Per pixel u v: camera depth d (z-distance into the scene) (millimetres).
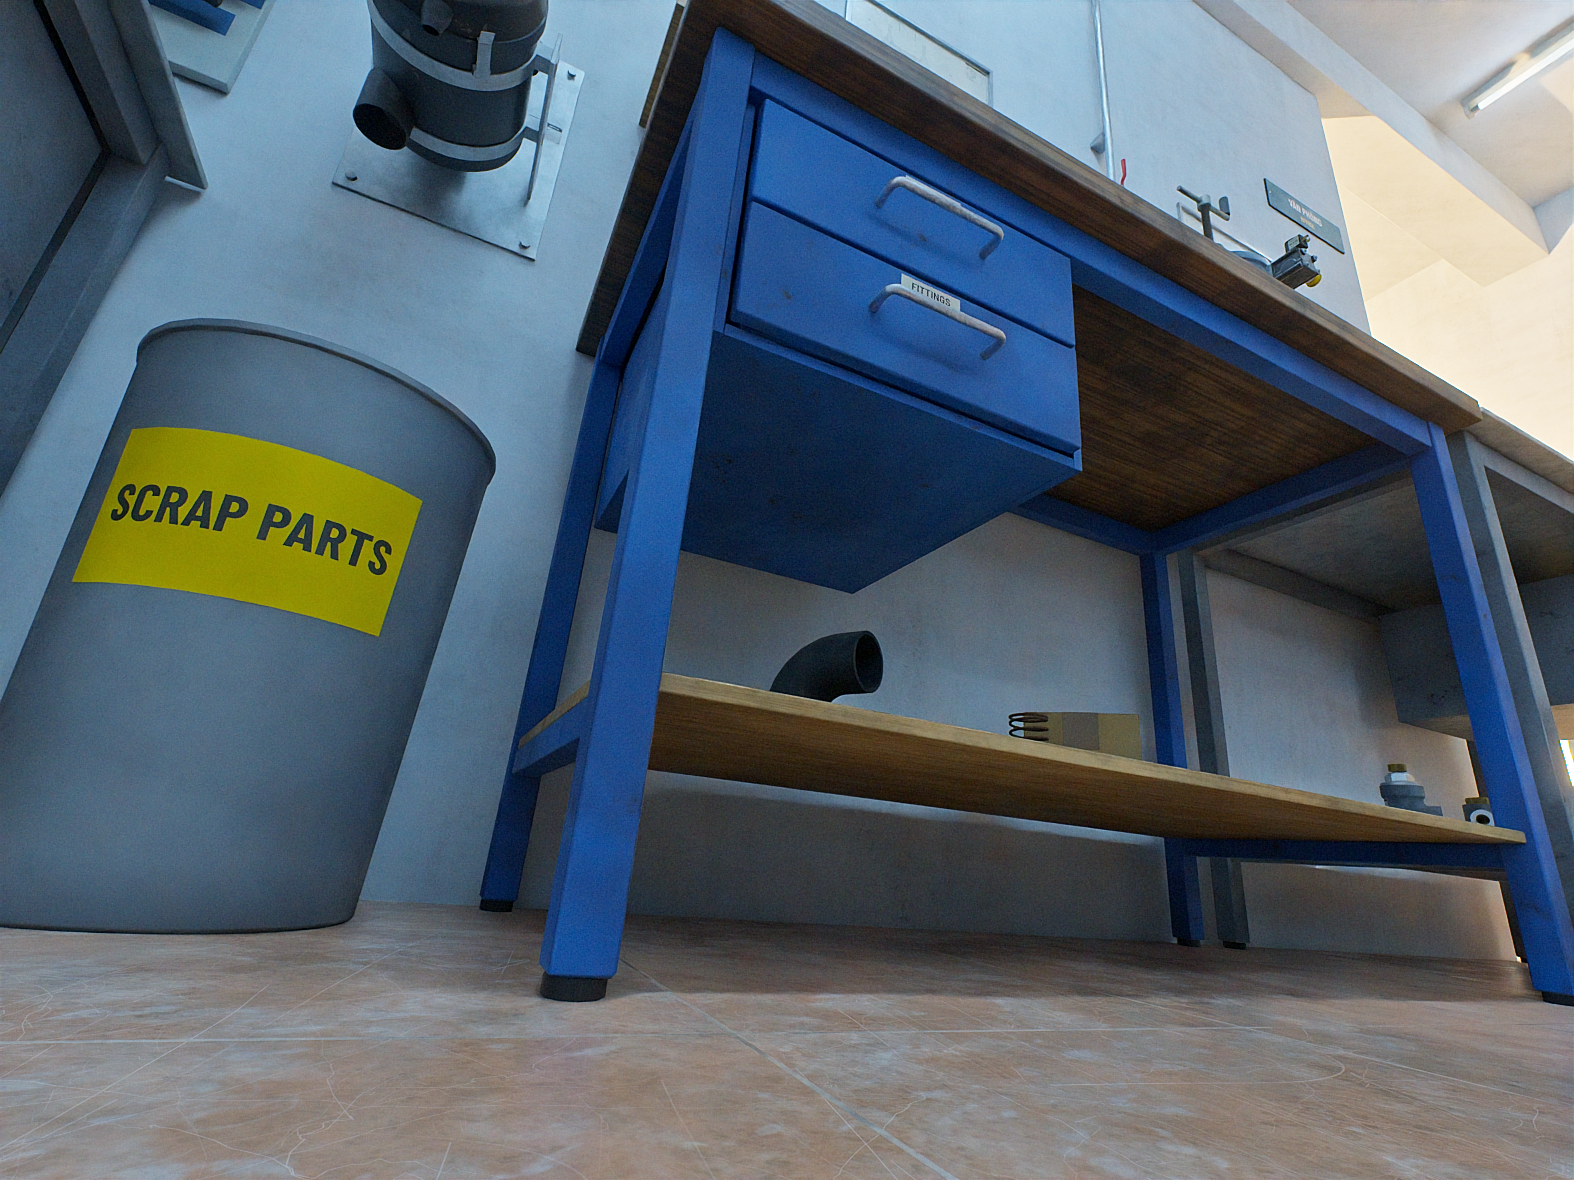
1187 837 1340
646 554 509
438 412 712
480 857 921
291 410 622
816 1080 309
